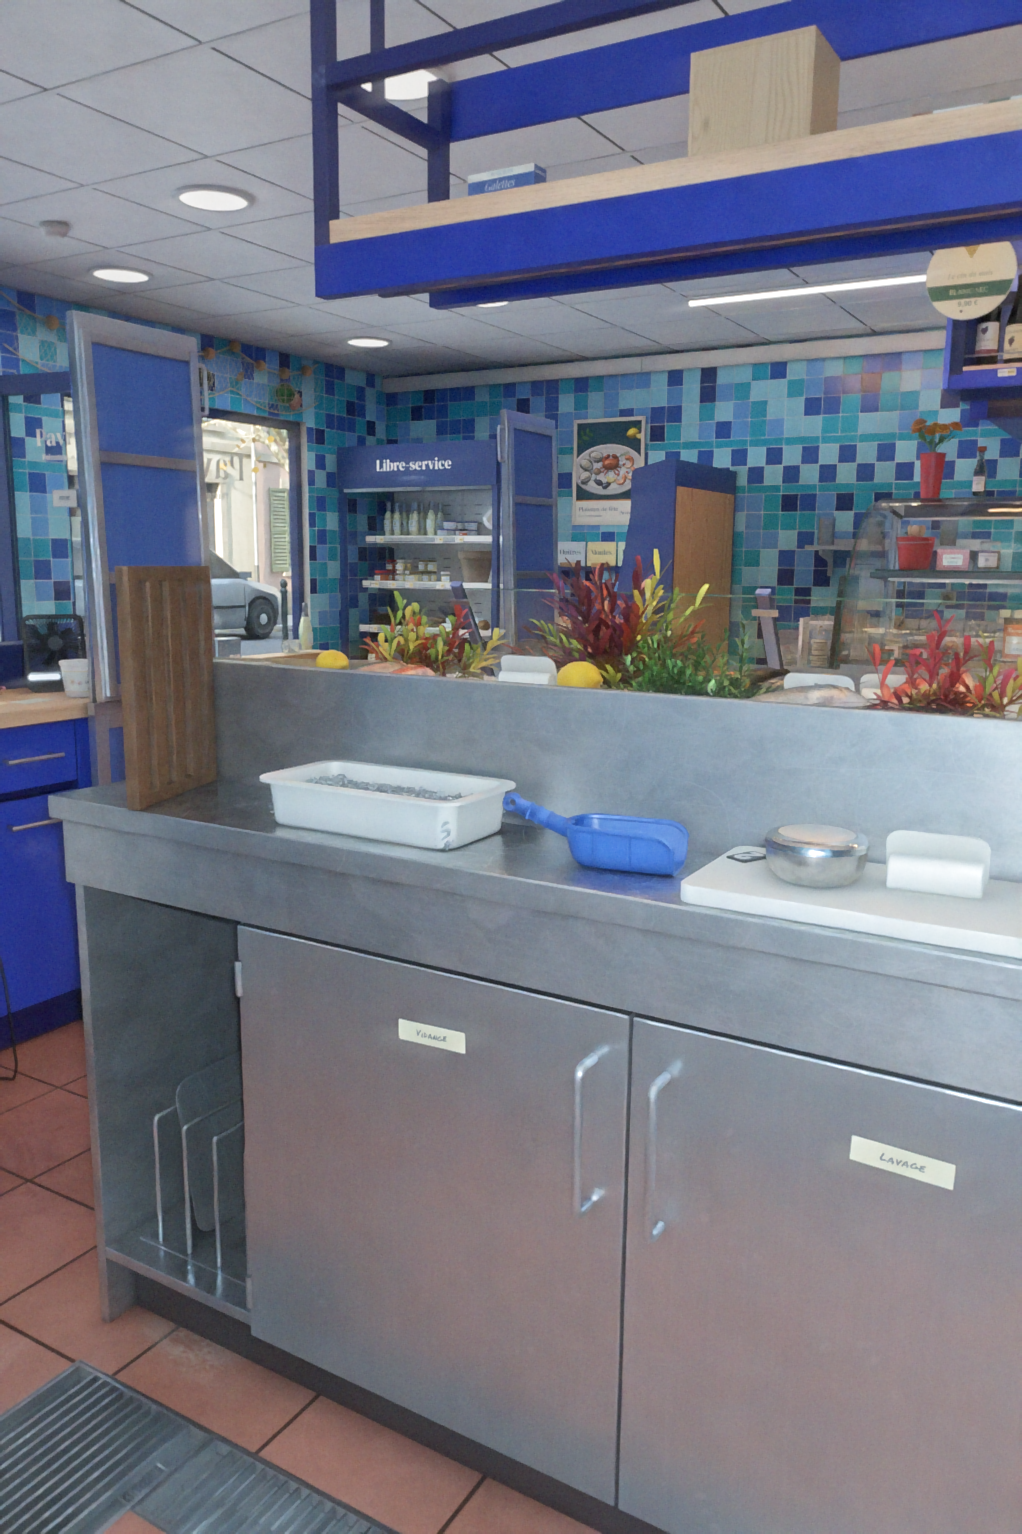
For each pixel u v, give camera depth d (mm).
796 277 5088
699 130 2167
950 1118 1095
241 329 6409
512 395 7501
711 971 1206
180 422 3043
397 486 7290
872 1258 1157
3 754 2775
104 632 2867
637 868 1302
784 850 1185
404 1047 1435
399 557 8057
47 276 5246
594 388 7196
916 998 1099
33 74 3041
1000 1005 1059
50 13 2697
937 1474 1155
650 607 2118
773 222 1872
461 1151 1413
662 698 1413
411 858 1363
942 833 1264
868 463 6414
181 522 3069
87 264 5020
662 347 6783
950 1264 1116
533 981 1325
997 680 1591
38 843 2886
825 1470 1220
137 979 1858
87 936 1762
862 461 6429
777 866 1199
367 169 3747
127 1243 1864
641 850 1290
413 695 1607
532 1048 1335
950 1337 1127
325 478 7550
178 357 3012
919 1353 1146
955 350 3822
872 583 6495
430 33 2775
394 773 1590
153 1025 1897
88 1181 2304
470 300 2645
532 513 4658
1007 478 6062
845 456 6473
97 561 2841
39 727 2855
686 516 6218
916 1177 1119
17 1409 1690
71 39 2832
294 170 3767
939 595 6324
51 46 2872
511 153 3585
